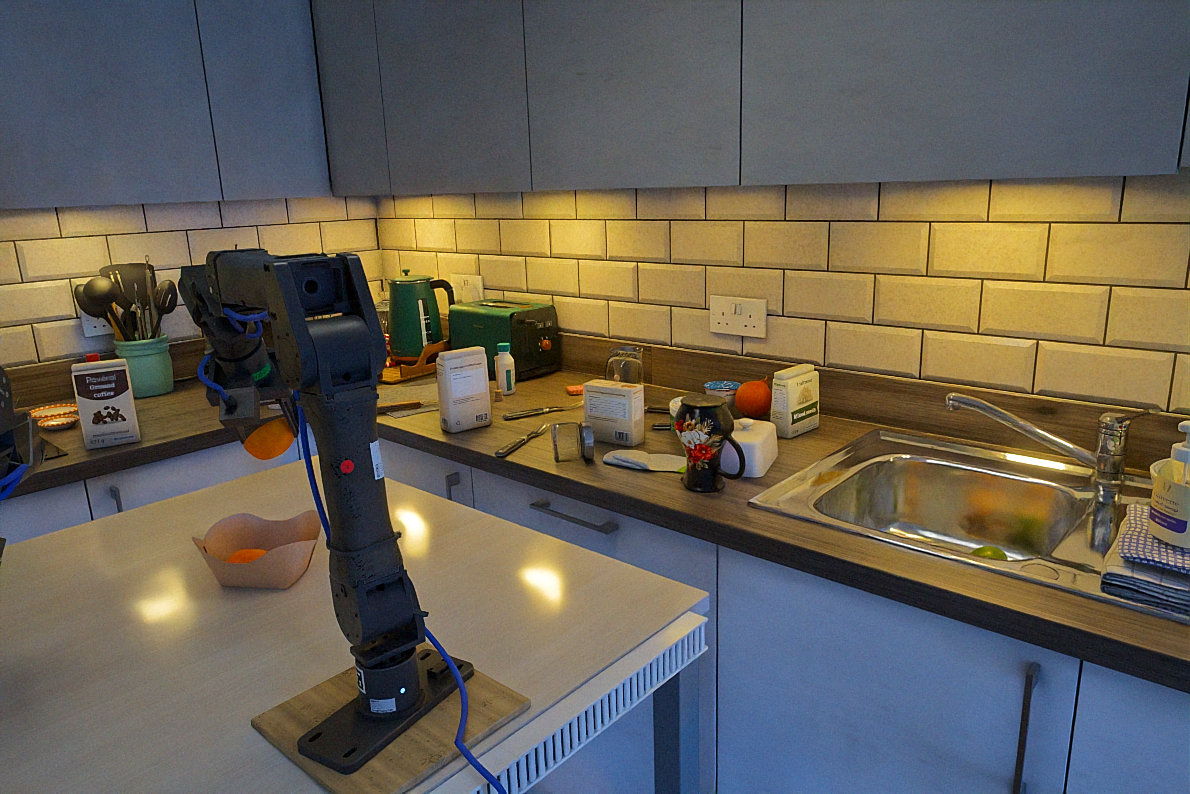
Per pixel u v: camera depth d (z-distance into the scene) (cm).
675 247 192.7
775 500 130.7
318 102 210.9
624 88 146.1
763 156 130.6
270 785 75.6
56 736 83.6
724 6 129.7
